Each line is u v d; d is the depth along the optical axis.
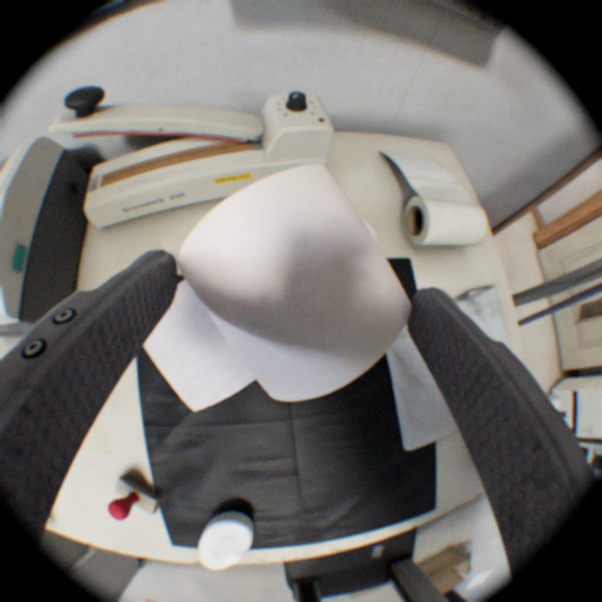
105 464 0.237
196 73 0.238
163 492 0.237
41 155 0.179
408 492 0.256
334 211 0.092
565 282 0.335
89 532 0.203
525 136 0.347
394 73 0.266
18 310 0.171
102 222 0.286
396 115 0.352
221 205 0.078
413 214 0.315
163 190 0.271
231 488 0.246
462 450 0.271
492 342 0.067
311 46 0.224
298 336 0.086
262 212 0.080
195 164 0.268
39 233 0.202
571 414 0.824
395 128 0.384
